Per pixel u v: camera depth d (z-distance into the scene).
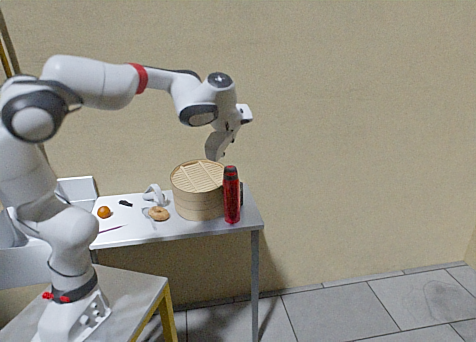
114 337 0.935
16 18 1.251
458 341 1.794
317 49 1.522
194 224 1.405
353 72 1.604
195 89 0.892
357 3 1.467
